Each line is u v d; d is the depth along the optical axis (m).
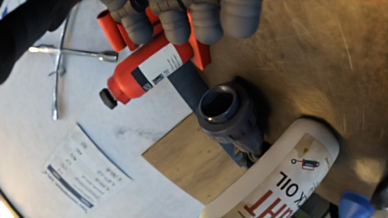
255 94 0.224
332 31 0.077
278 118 0.213
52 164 0.266
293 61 0.124
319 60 0.100
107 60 0.317
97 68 0.335
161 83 0.415
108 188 0.358
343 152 0.131
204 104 0.222
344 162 0.138
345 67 0.084
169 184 0.450
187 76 0.392
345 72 0.086
